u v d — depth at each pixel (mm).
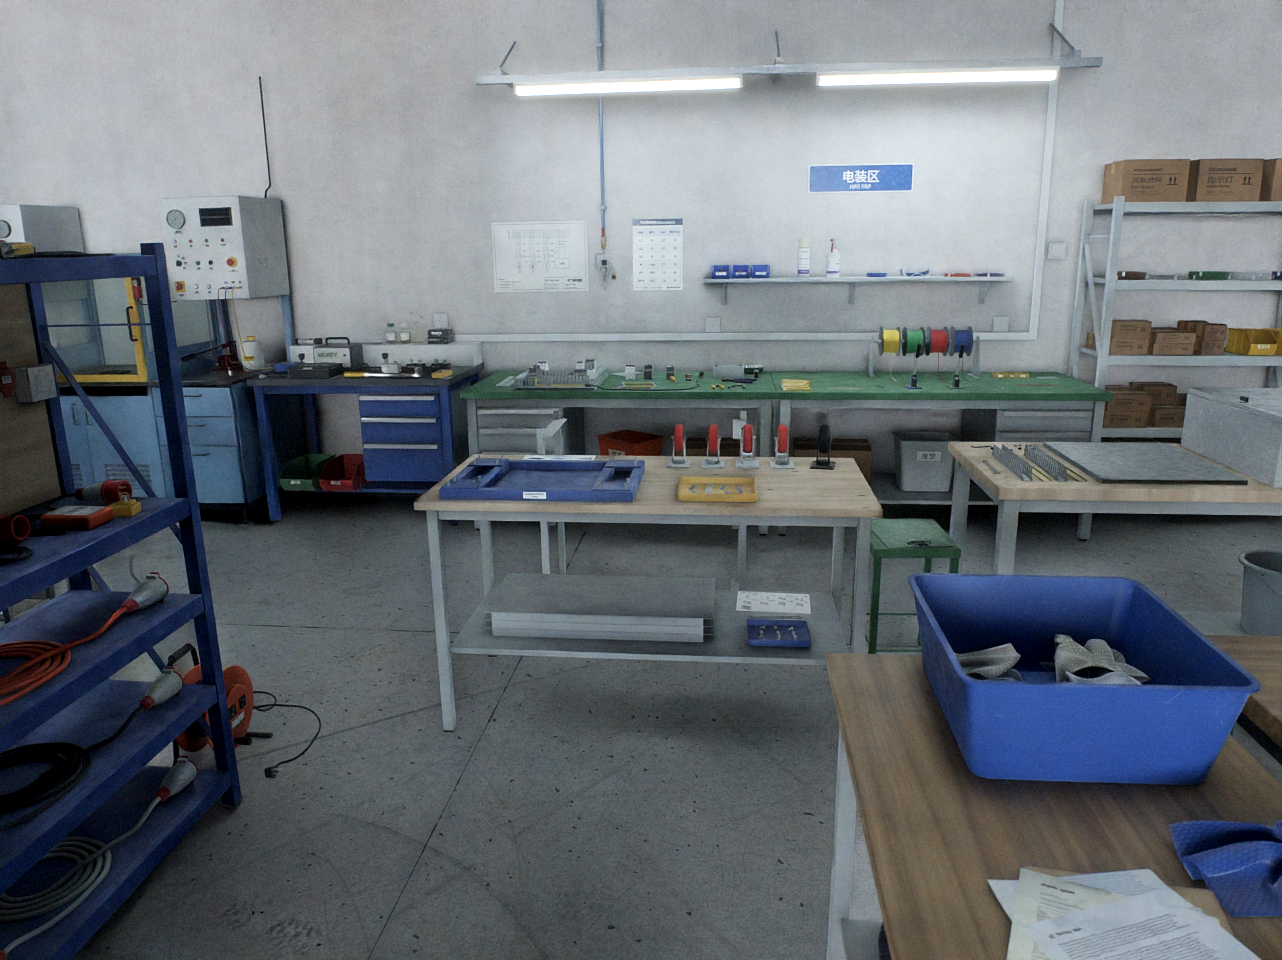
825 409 5432
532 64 5123
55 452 2310
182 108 5399
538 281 5426
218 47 5286
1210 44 4716
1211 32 4701
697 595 3030
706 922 2068
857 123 5014
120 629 2143
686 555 4562
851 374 5208
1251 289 4565
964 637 1572
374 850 2336
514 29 5086
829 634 2904
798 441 5216
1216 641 1553
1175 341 4726
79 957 1969
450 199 5363
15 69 5448
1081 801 1195
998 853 1097
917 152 5017
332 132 5339
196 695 2372
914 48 4886
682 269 5317
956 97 4924
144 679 3299
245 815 2486
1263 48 4691
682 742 2836
